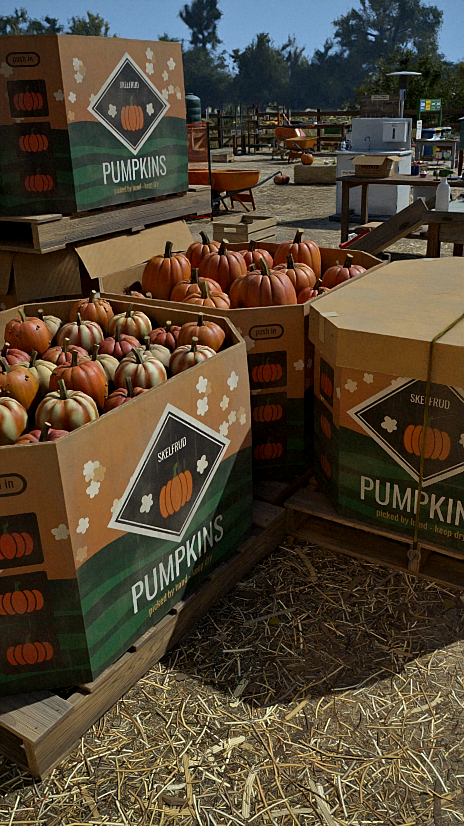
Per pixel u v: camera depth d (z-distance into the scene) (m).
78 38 2.781
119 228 3.219
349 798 1.647
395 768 1.718
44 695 1.789
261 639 2.156
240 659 2.081
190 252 3.369
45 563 1.655
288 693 1.954
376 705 1.903
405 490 2.332
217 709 1.909
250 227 5.338
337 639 2.145
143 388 2.001
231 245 3.648
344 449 2.405
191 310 2.559
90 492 1.672
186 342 2.238
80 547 1.678
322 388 2.518
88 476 1.656
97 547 1.732
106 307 2.560
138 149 3.189
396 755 1.753
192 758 1.765
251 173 10.216
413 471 2.288
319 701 1.923
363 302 2.508
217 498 2.175
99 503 1.707
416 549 2.350
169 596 2.062
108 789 1.689
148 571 1.941
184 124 3.424
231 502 2.255
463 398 2.106
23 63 2.701
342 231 7.335
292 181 14.362
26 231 3.412
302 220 9.632
